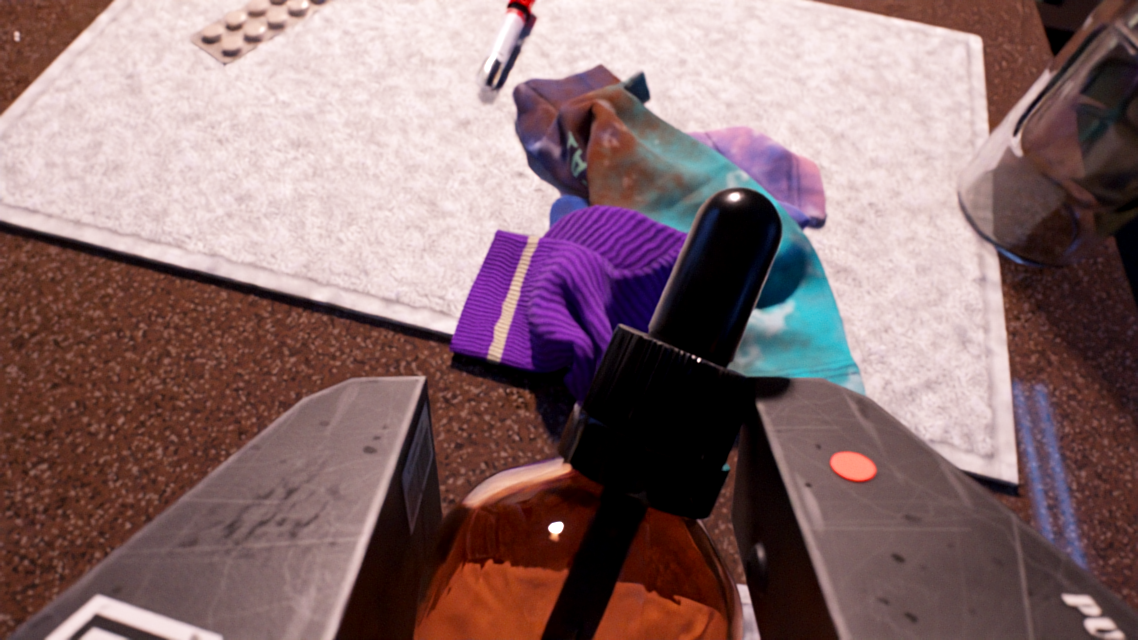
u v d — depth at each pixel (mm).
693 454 93
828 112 469
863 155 450
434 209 407
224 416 340
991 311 392
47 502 314
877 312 388
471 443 340
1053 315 399
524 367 355
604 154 390
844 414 92
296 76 457
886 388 364
